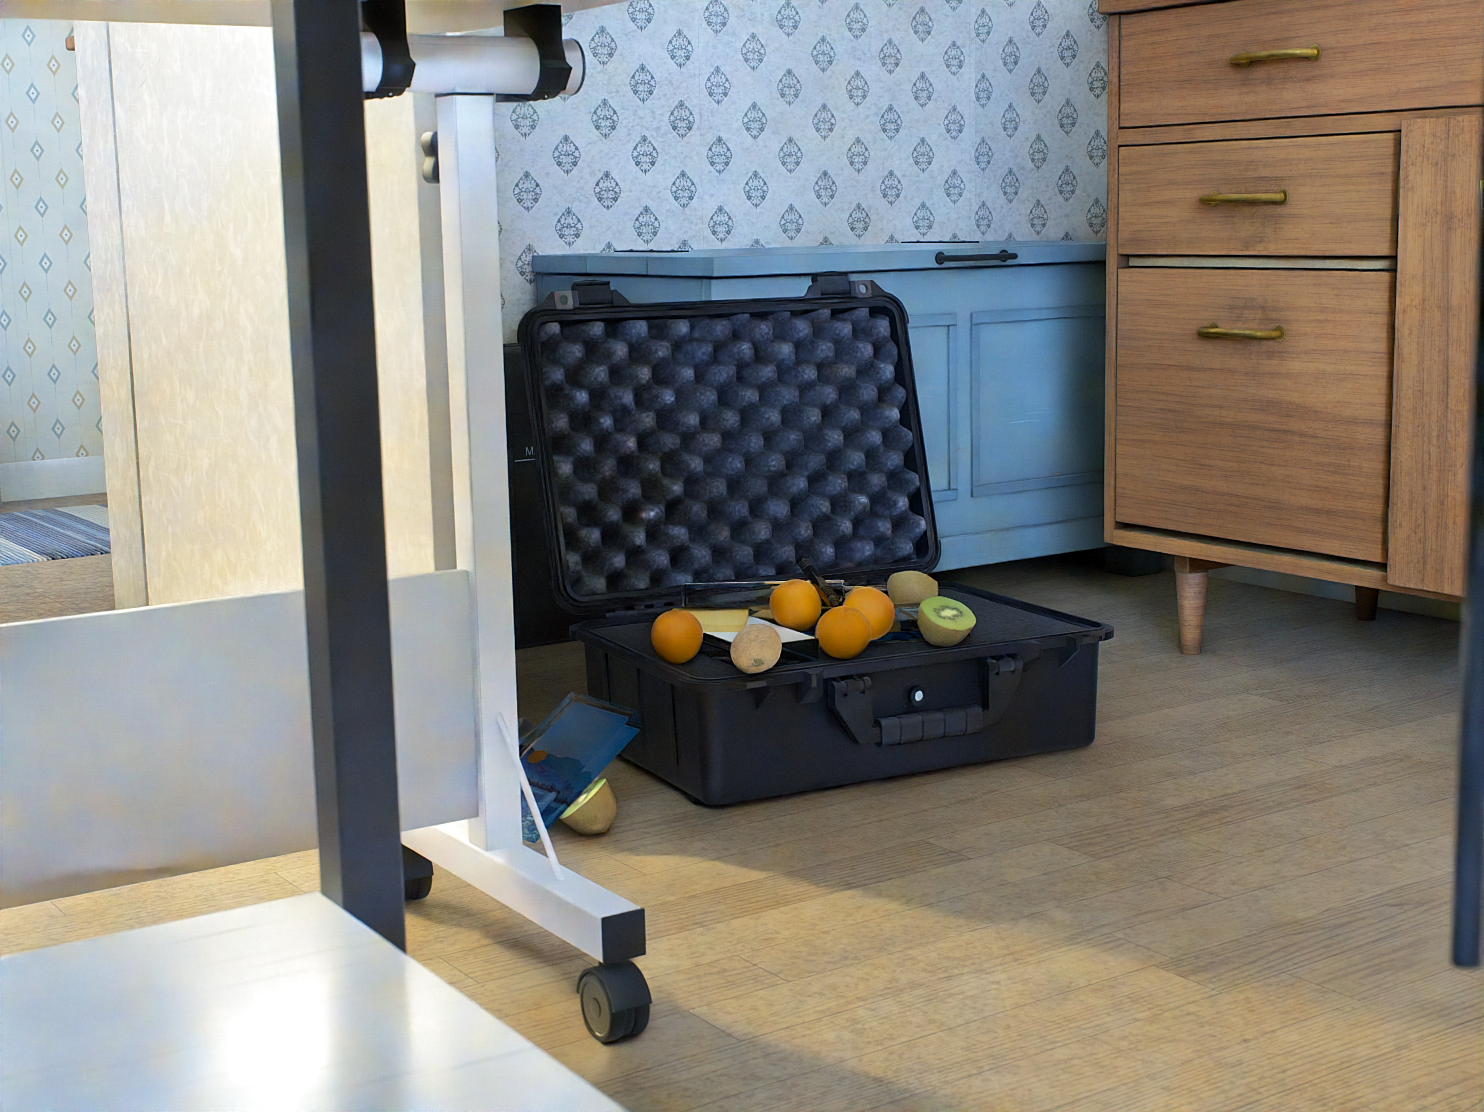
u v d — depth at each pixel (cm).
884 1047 132.5
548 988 143.8
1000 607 215.3
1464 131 198.8
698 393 220.3
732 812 185.2
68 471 412.3
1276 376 223.8
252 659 135.1
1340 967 144.7
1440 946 148.4
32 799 128.3
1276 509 225.9
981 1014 137.6
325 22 87.4
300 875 169.8
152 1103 72.9
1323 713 216.7
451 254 139.8
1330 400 218.1
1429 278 204.0
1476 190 198.4
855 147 316.8
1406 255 205.9
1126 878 164.8
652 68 294.5
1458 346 202.0
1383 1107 122.2
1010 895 161.3
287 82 88.3
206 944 88.8
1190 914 156.2
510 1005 140.8
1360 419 215.1
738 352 222.6
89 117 265.8
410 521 190.6
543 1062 75.7
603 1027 133.4
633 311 217.8
